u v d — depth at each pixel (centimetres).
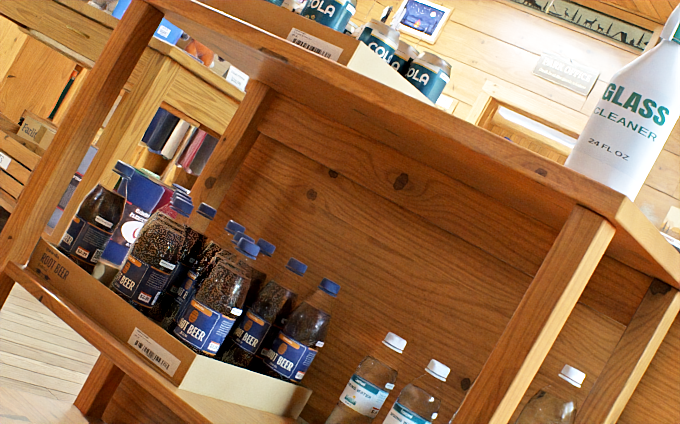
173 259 168.3
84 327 163.1
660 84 127.5
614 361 156.0
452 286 180.9
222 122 374.1
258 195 206.9
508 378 126.1
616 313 160.7
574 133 787.8
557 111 797.7
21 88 555.4
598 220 125.9
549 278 127.0
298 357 176.8
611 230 127.9
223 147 205.1
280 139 202.2
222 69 412.9
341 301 191.0
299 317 177.3
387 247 189.4
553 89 806.4
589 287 164.0
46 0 385.5
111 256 367.3
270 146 208.8
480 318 176.7
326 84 151.9
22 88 555.8
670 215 732.1
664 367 159.1
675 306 155.6
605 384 155.7
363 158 191.6
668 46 129.7
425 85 177.3
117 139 344.0
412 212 184.8
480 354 175.0
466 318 178.0
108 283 192.7
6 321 278.6
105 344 159.9
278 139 202.4
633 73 129.1
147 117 347.1
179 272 194.1
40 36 381.1
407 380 180.3
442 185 182.0
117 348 158.7
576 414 164.0
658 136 127.0
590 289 163.8
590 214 126.6
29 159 377.4
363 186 191.4
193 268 190.9
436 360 178.6
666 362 159.2
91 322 165.5
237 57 183.5
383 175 188.5
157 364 158.3
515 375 125.7
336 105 171.8
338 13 164.6
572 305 128.5
